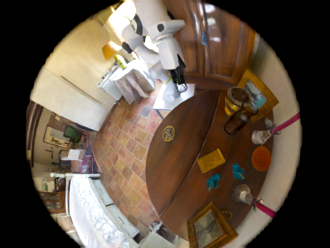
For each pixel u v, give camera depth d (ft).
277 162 0.535
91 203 2.492
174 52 0.568
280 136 0.593
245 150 0.939
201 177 1.102
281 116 0.596
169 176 1.295
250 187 0.709
